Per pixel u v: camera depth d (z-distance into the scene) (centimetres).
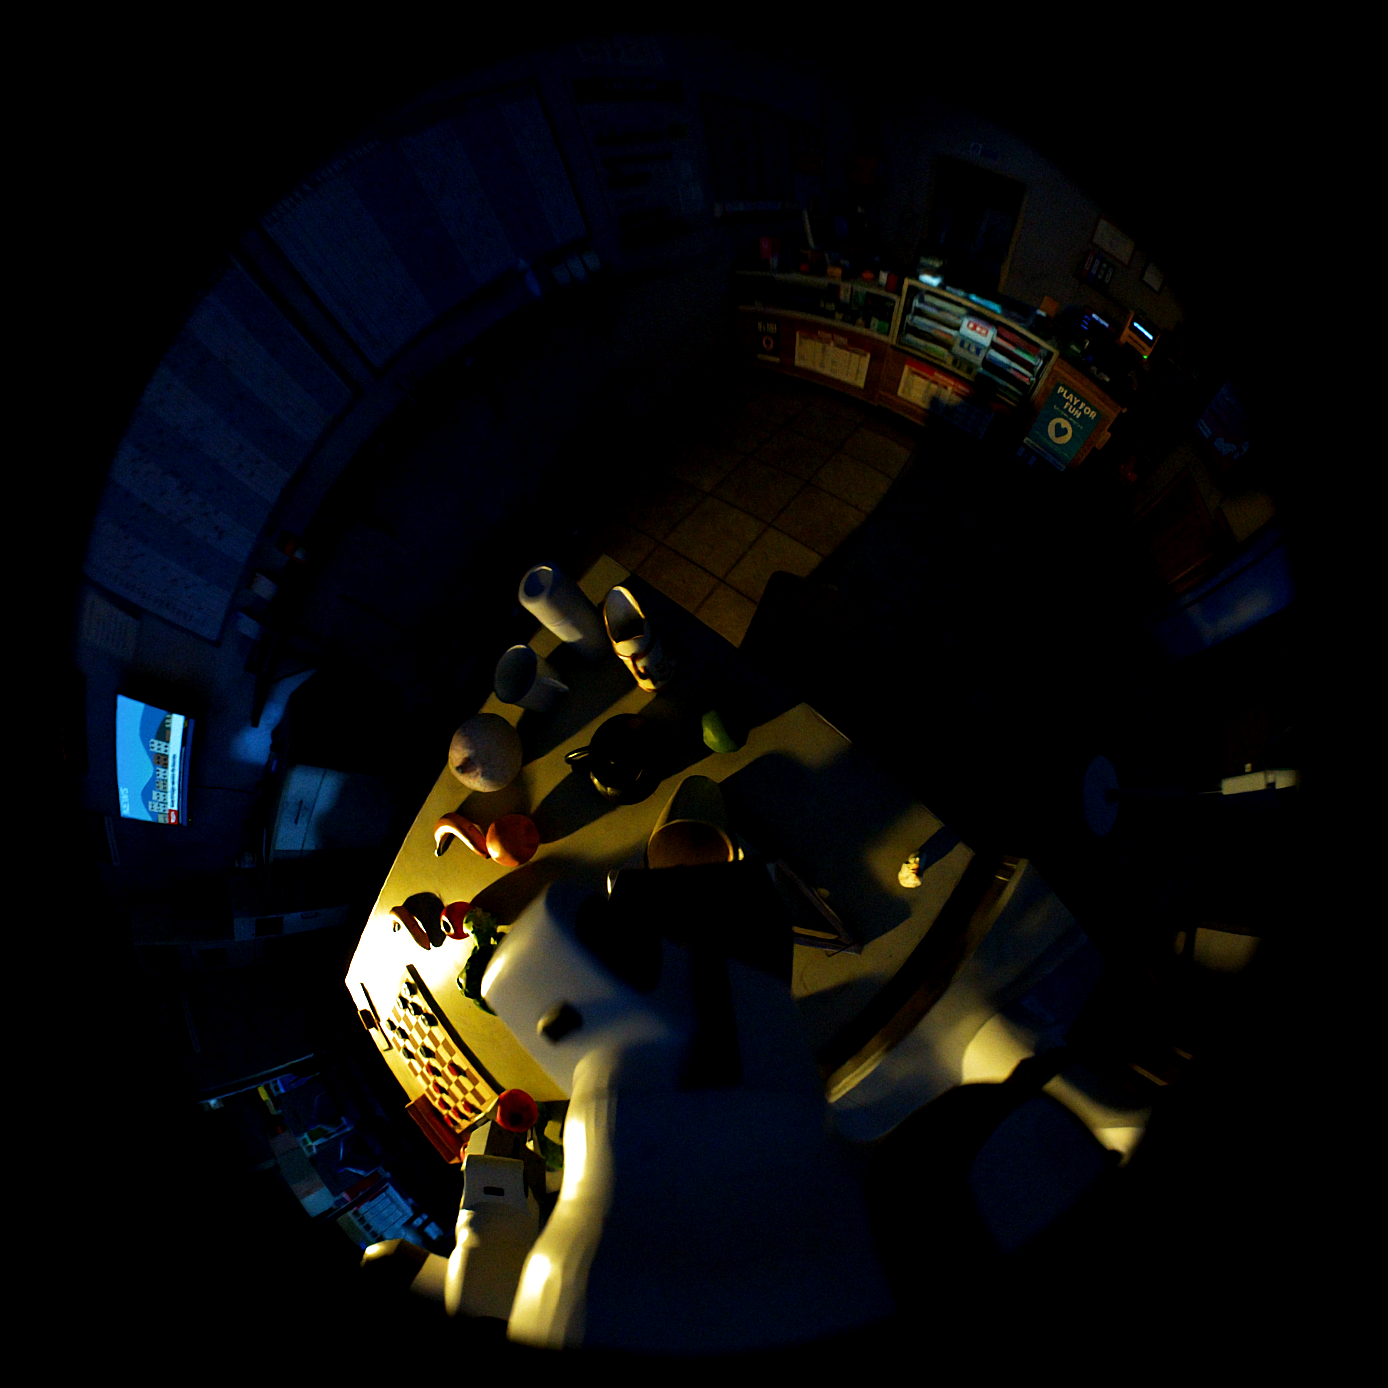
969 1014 21.3
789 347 145.4
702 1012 6.0
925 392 111.3
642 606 49.5
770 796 38.3
